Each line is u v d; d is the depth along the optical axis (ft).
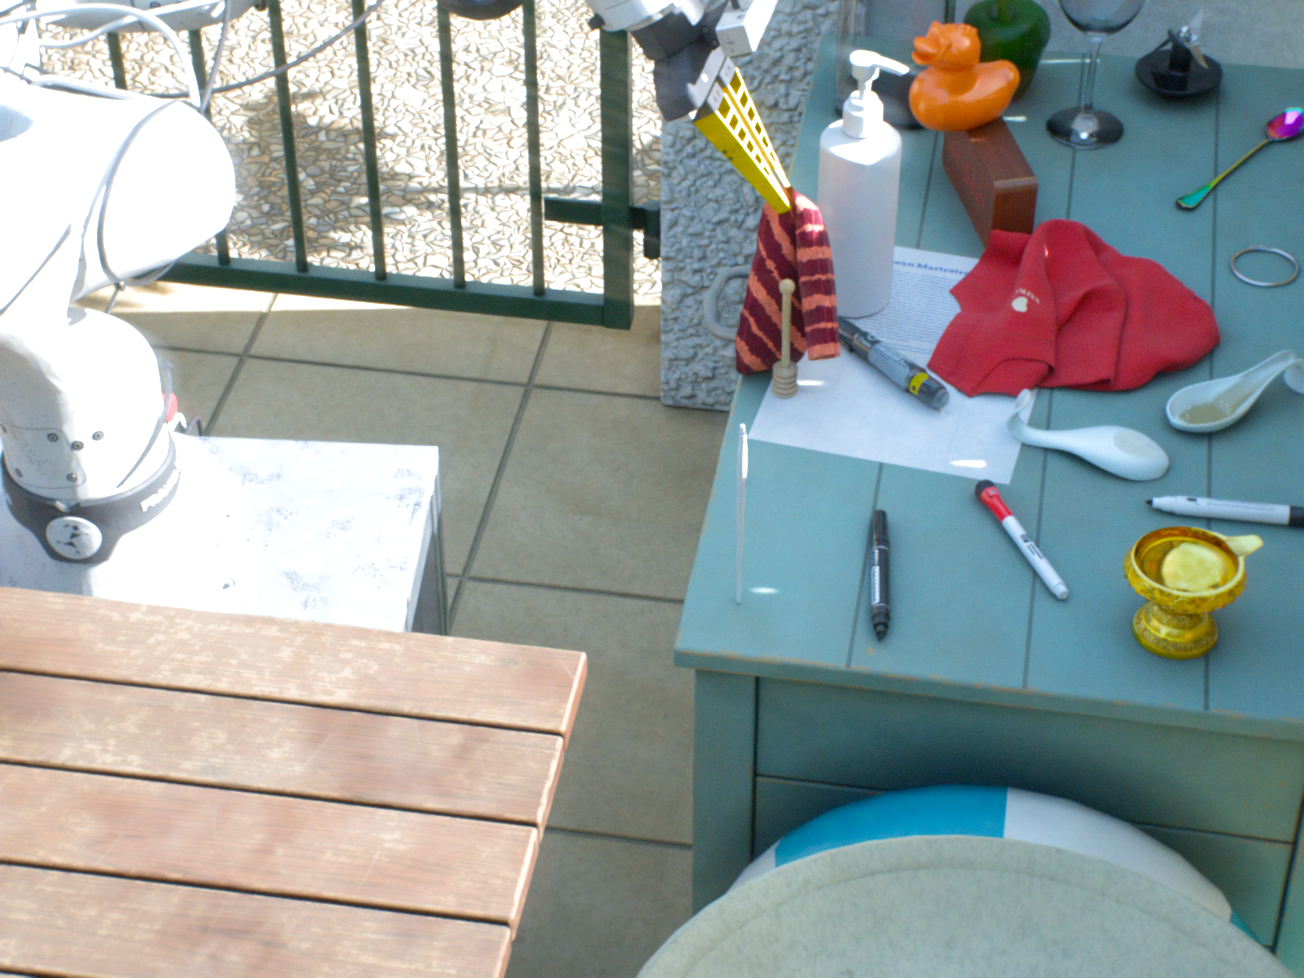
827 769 6.618
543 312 9.941
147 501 6.085
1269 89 8.327
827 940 5.264
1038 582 6.557
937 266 7.604
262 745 5.193
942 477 6.872
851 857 5.300
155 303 10.466
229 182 5.833
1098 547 6.657
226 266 10.073
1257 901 6.642
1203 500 6.726
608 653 8.904
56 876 4.939
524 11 9.175
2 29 6.475
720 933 5.174
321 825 5.029
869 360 7.216
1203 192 7.867
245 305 10.455
